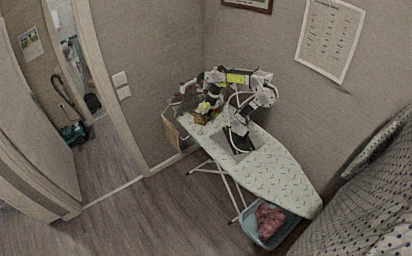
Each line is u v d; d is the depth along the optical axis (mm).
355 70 474
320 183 864
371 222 170
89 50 724
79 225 1264
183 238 1304
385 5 227
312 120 767
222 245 1257
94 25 667
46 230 1108
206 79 795
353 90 518
